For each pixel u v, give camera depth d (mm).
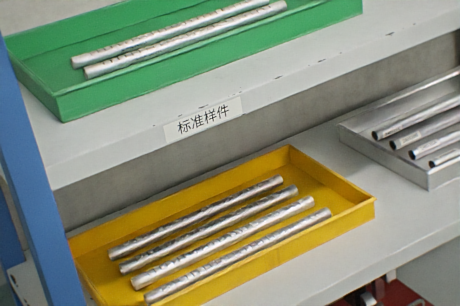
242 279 1107
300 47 971
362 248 1146
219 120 880
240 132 1423
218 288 1090
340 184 1254
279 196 1262
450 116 1406
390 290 1531
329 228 1161
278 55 959
